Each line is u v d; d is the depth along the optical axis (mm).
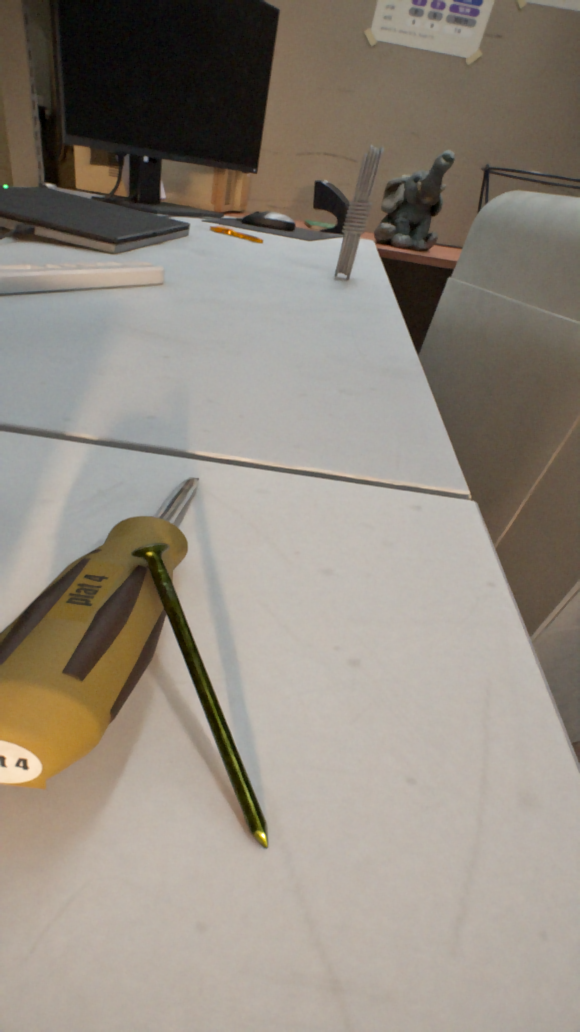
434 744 140
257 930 100
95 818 112
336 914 104
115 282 527
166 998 90
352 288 737
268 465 262
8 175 1441
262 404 324
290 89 1691
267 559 196
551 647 613
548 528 544
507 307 561
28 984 89
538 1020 95
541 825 125
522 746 143
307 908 104
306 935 100
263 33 1245
